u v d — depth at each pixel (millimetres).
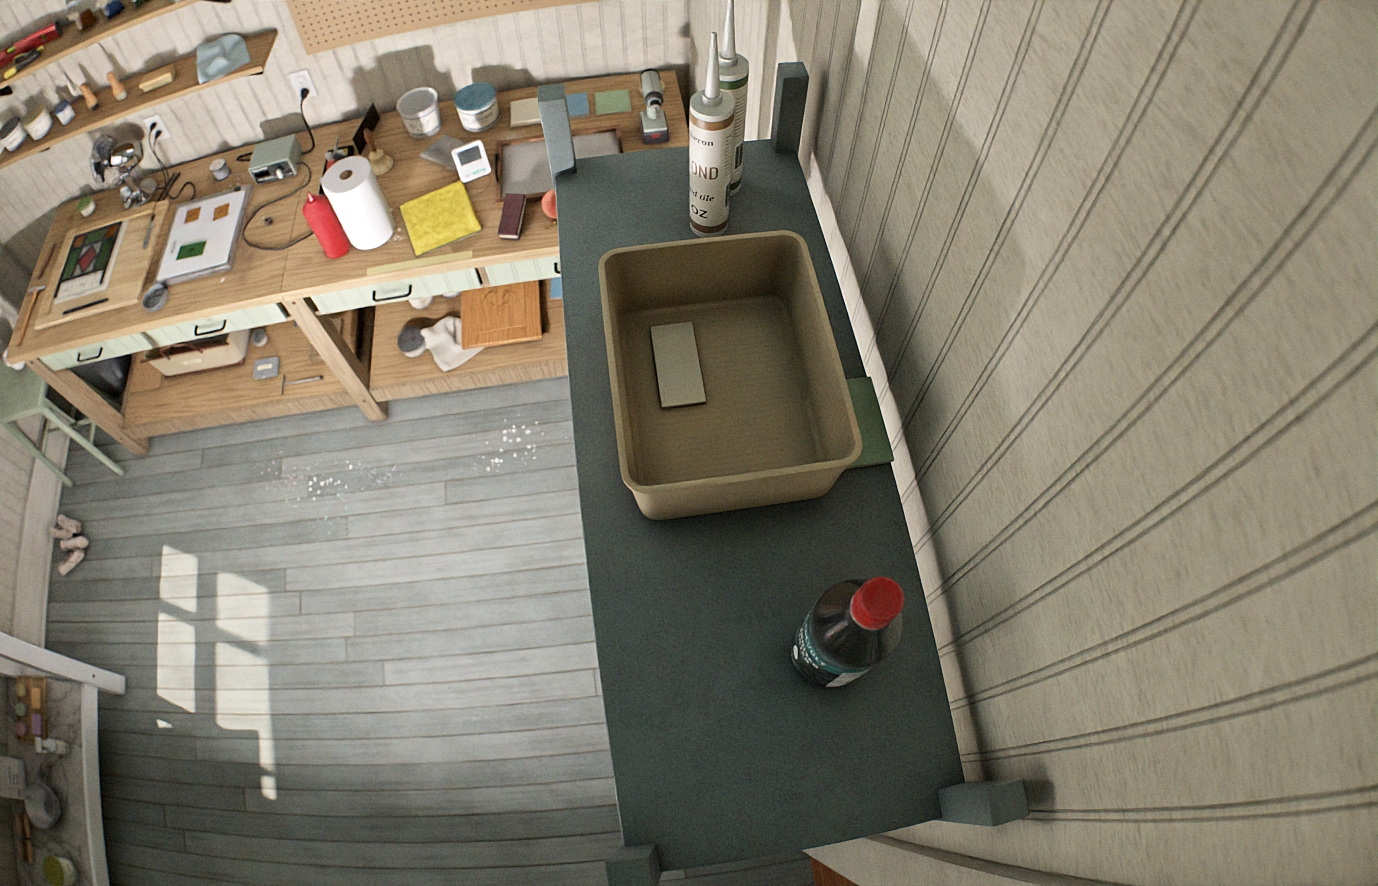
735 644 756
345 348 2346
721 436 857
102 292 1935
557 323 2668
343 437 2680
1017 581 618
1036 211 511
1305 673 276
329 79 2118
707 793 686
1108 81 389
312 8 1848
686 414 869
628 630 762
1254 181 289
